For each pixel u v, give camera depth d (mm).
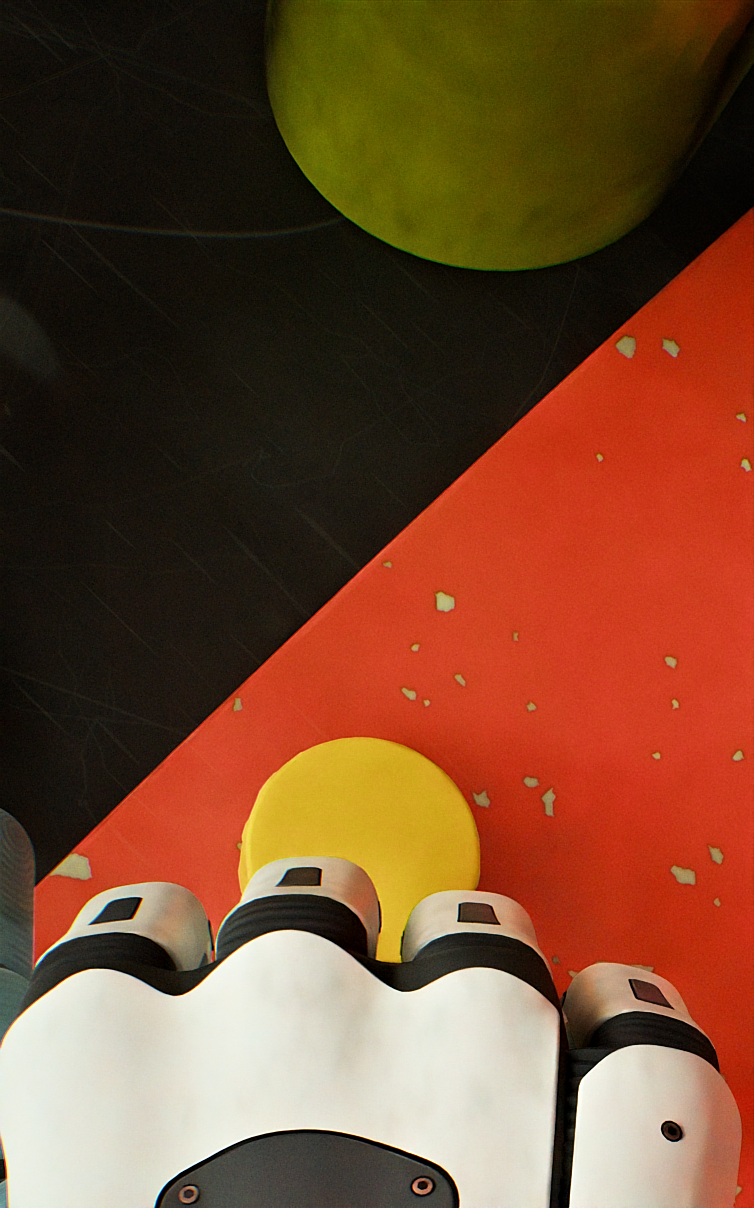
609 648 398
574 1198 237
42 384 390
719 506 406
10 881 290
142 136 399
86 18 400
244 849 367
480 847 388
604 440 402
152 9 403
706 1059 257
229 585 393
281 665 385
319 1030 245
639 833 395
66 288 393
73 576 387
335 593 396
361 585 389
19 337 390
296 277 402
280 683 384
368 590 390
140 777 385
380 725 387
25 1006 251
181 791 378
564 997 294
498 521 396
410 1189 235
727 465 407
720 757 400
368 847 371
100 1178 234
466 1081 243
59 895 372
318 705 385
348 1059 244
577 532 399
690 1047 256
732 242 413
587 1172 239
